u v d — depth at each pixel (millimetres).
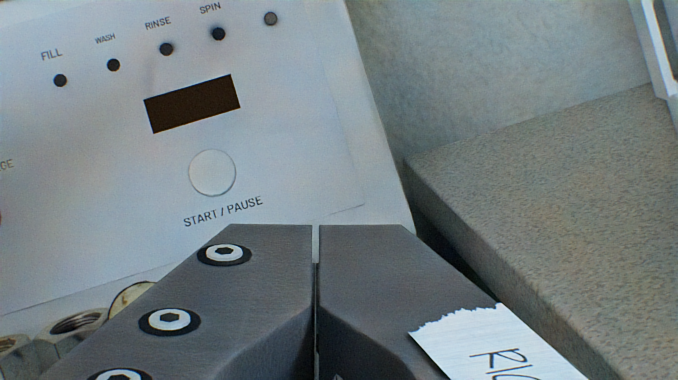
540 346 111
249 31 729
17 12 732
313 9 734
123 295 569
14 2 734
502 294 699
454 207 788
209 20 730
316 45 728
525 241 679
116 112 722
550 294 590
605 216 682
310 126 722
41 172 716
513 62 970
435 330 114
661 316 529
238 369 111
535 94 977
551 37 970
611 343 516
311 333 122
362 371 116
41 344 595
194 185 712
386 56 959
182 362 109
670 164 744
